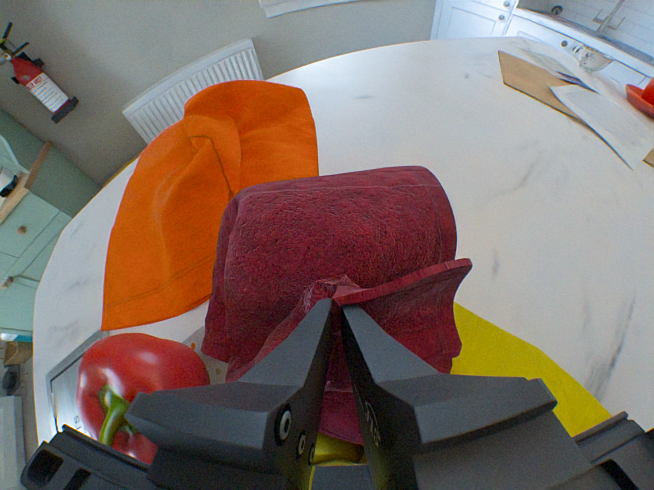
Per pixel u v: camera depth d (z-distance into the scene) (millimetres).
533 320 121
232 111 227
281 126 214
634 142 177
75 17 393
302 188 115
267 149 197
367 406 55
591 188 156
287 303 109
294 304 110
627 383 81
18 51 323
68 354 143
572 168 169
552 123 204
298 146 196
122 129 905
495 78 254
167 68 819
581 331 108
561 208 152
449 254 110
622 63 479
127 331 150
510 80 247
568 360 102
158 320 150
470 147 188
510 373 108
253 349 117
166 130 259
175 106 938
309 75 269
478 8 912
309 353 60
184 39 747
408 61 275
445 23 1205
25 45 326
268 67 1163
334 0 906
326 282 95
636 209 137
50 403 120
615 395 81
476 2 889
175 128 252
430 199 114
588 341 103
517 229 150
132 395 72
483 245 149
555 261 134
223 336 135
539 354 109
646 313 96
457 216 160
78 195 786
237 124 226
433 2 1108
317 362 64
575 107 214
